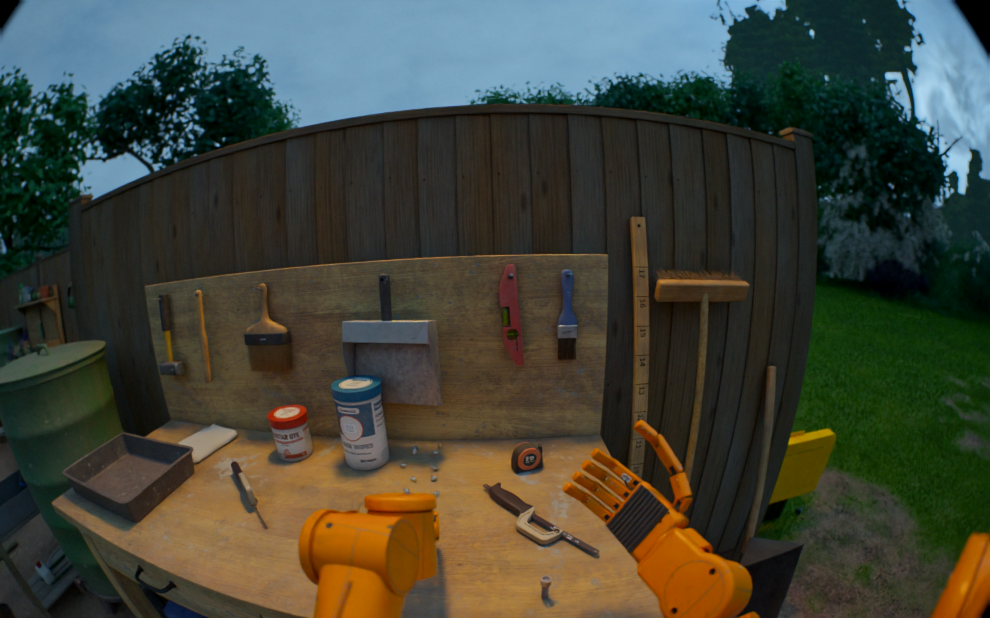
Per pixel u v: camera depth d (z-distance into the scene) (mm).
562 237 1014
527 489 809
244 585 472
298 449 904
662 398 1112
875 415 2269
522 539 648
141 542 487
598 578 533
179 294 971
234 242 1025
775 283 1024
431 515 390
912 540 898
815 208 955
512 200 993
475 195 992
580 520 690
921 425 1844
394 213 1003
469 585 537
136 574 488
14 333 1657
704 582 270
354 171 977
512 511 726
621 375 1095
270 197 993
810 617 863
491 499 778
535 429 1039
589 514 706
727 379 1092
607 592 499
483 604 496
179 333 999
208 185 982
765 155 932
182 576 445
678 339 1066
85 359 761
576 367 998
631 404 1117
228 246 1026
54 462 589
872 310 7178
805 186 941
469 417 1034
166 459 791
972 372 2346
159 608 830
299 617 438
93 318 1087
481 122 948
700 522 1224
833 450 1990
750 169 948
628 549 395
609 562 566
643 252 981
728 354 1073
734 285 923
